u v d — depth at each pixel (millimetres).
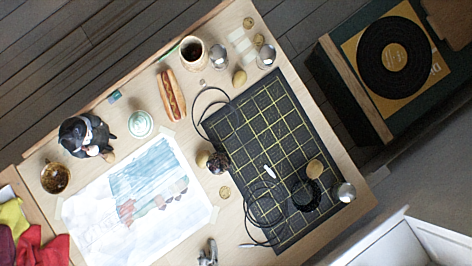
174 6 2273
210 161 1329
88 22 2269
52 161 1477
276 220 1459
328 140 1479
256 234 1465
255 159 1473
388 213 1420
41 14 2271
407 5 1841
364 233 1408
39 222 1468
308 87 2252
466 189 1167
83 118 1289
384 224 1278
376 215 1484
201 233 1465
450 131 1784
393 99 1821
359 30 1840
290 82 1488
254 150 1475
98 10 2272
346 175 1474
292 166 1472
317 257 1518
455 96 2193
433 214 1120
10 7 2273
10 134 2243
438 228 1056
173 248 1463
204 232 1466
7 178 1474
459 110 1995
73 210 1467
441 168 1456
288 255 1462
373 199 1470
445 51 1836
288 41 2264
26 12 2272
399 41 1832
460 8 1836
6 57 2261
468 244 935
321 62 1962
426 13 1843
